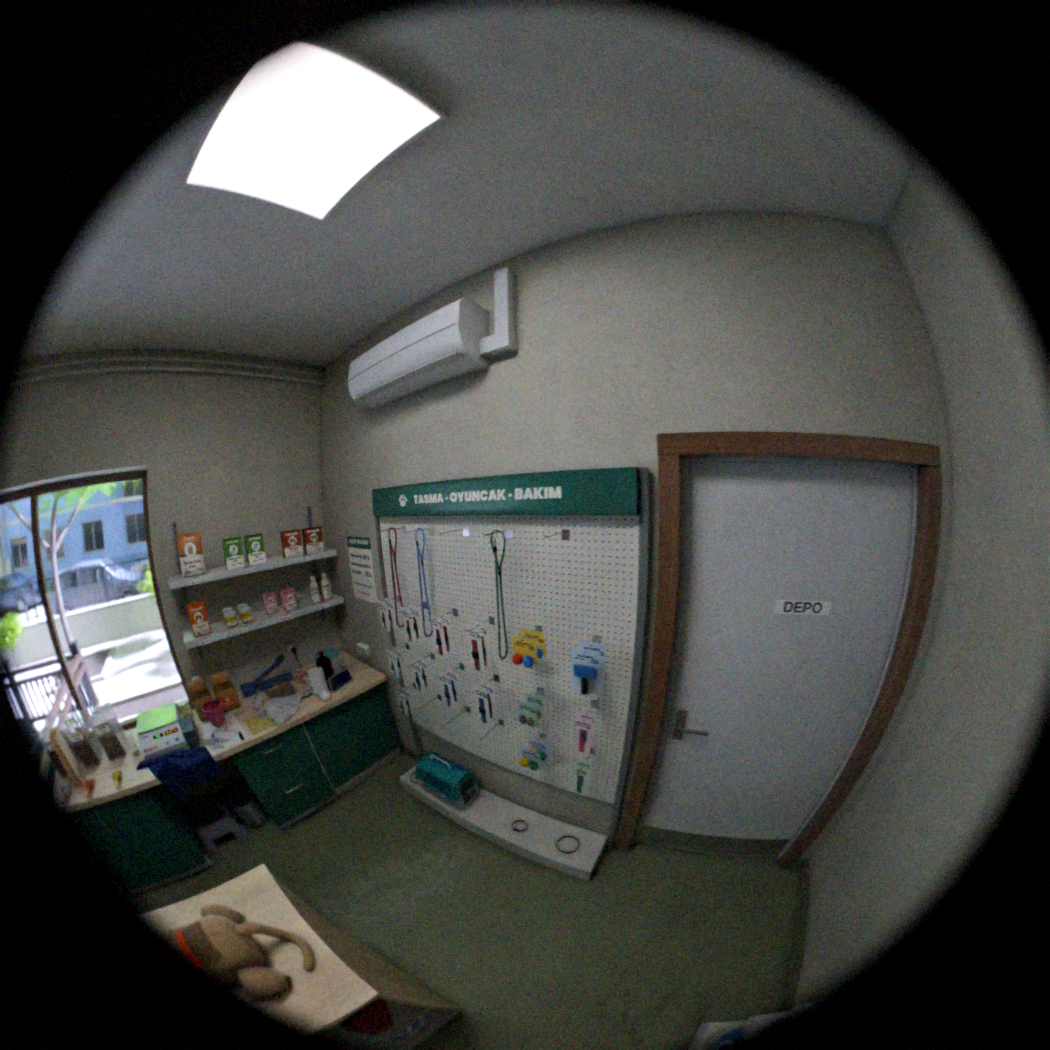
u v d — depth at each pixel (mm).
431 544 1462
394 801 1559
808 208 441
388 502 1530
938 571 481
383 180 533
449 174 574
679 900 790
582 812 1303
